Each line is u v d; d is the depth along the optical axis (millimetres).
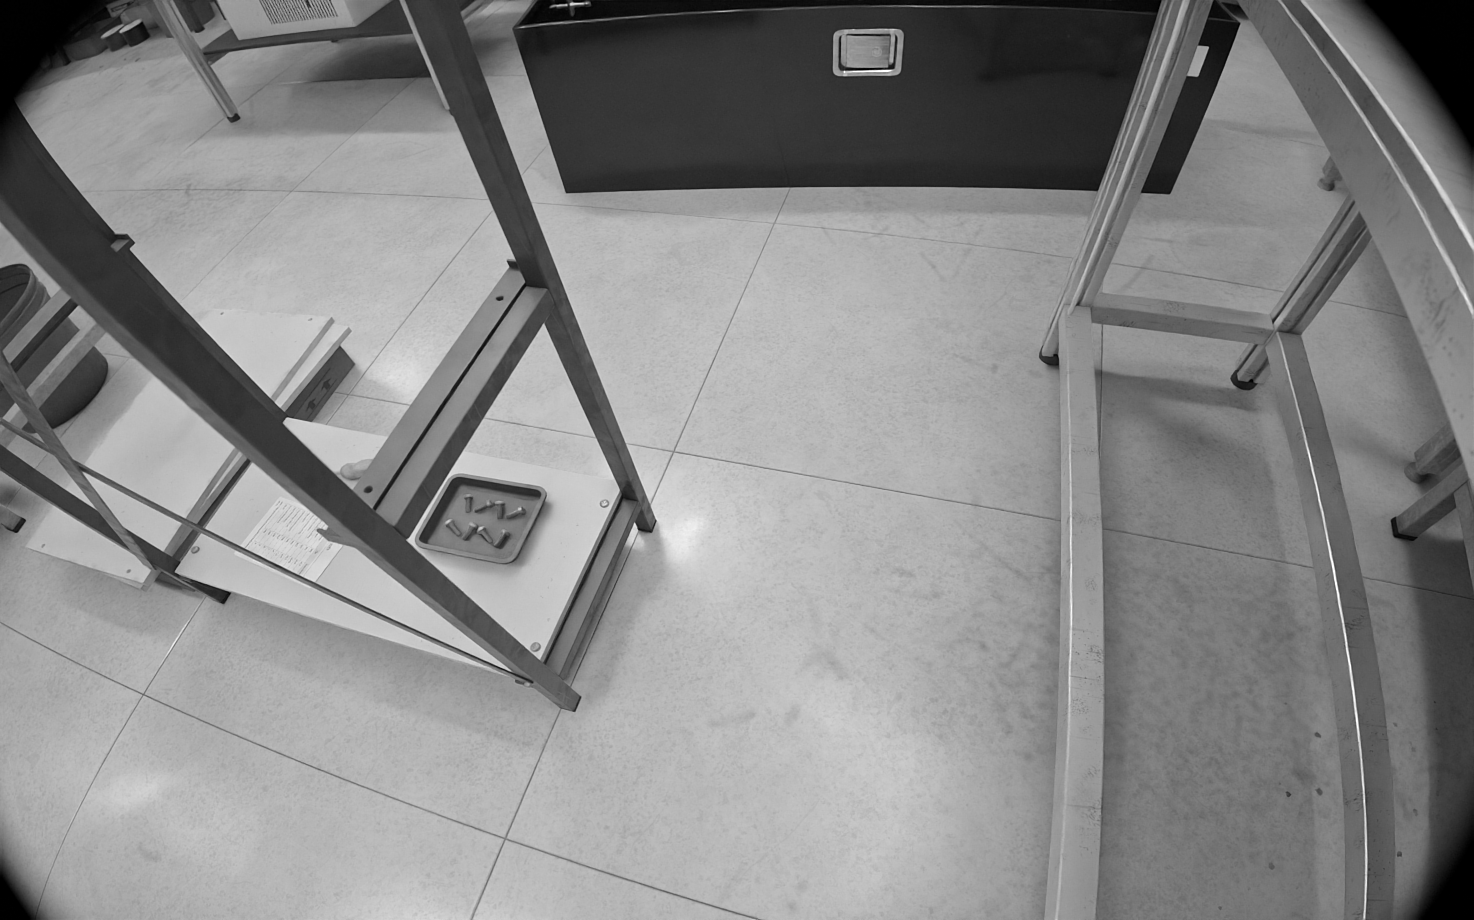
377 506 484
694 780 810
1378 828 580
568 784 819
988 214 1325
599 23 1154
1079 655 712
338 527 436
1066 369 926
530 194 1499
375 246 1453
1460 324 239
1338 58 324
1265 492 944
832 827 768
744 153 1364
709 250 1334
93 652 969
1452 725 736
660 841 776
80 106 2312
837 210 1369
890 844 752
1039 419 1048
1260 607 854
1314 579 866
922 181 1377
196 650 958
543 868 768
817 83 1220
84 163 1958
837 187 1411
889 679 854
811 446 1058
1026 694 828
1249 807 728
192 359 305
